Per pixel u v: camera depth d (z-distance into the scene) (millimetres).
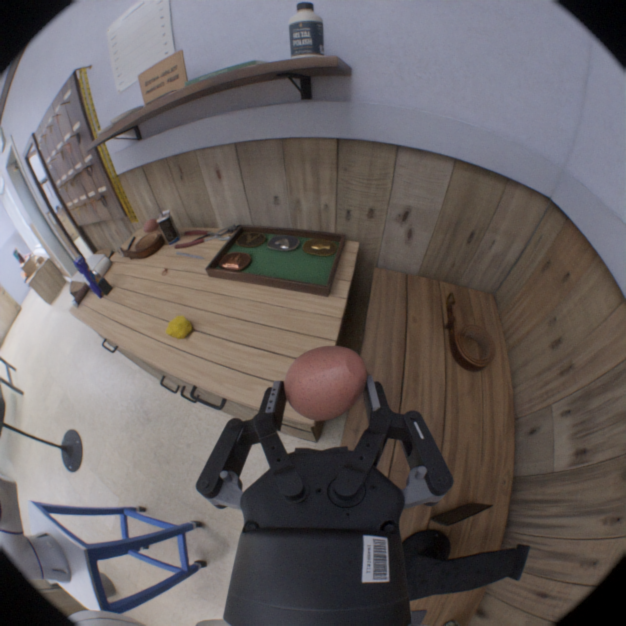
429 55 205
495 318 542
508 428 357
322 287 481
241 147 484
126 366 1342
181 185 614
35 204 1009
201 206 677
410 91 287
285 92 348
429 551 212
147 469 918
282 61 203
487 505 225
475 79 207
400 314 565
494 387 423
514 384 431
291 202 599
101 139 317
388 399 437
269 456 105
